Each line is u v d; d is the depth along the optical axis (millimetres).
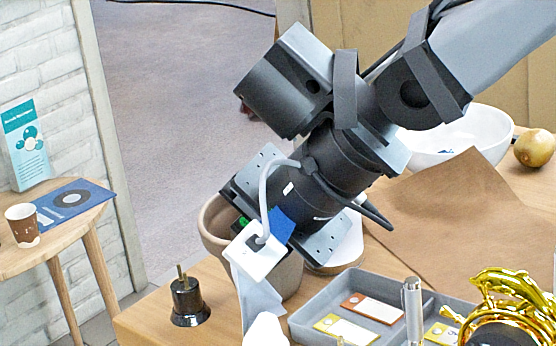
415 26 701
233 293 1011
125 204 2681
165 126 3850
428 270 1002
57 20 2388
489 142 1186
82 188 2289
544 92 2651
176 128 3819
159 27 5025
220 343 936
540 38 640
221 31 4839
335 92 720
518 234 1044
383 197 1120
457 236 1056
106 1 5606
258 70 730
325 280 1012
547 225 1051
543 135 1163
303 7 3175
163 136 3765
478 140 1200
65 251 2575
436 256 1025
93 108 2535
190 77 4308
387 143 724
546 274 969
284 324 951
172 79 4313
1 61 2292
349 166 737
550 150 1158
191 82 4251
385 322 924
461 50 662
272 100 735
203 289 1024
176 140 3716
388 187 1130
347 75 724
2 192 2334
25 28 2323
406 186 1128
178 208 3223
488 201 1106
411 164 1123
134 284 2779
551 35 647
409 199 1123
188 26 4979
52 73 2415
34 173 2334
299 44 731
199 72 4351
